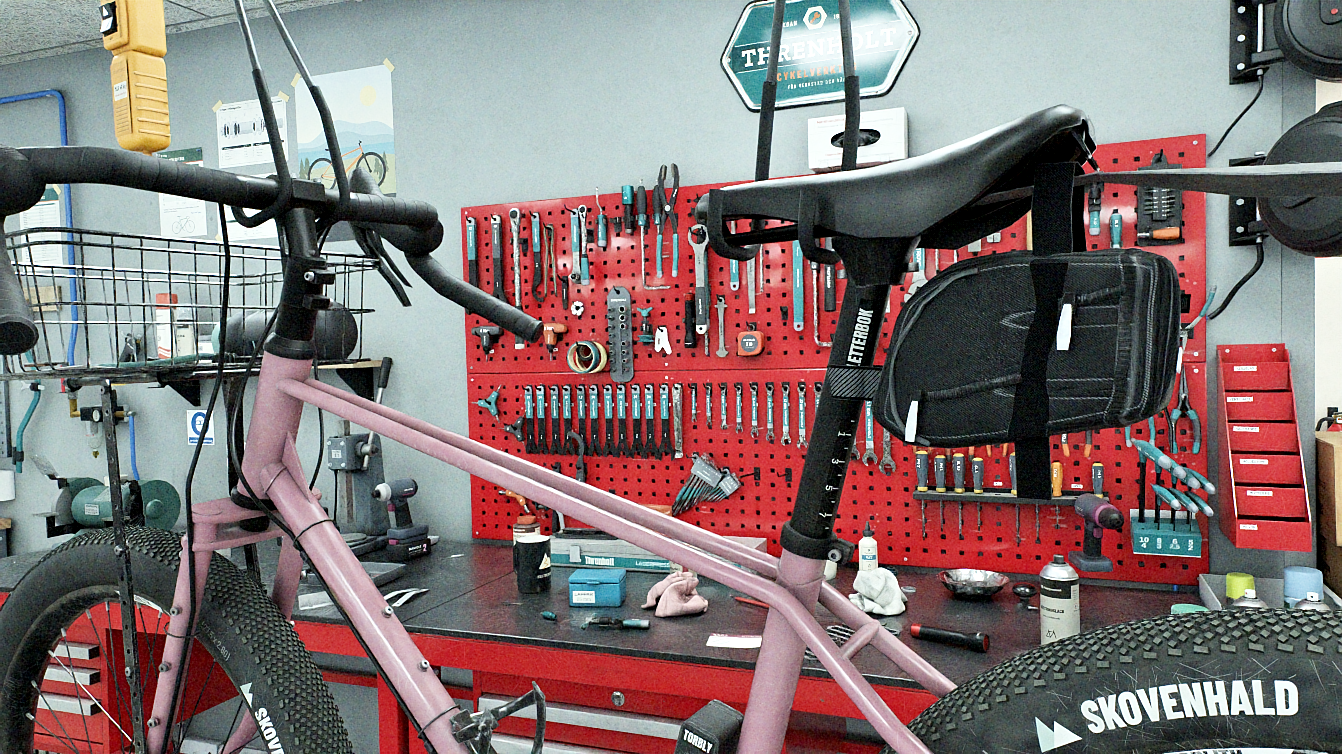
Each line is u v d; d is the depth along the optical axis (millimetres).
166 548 1033
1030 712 572
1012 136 522
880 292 630
